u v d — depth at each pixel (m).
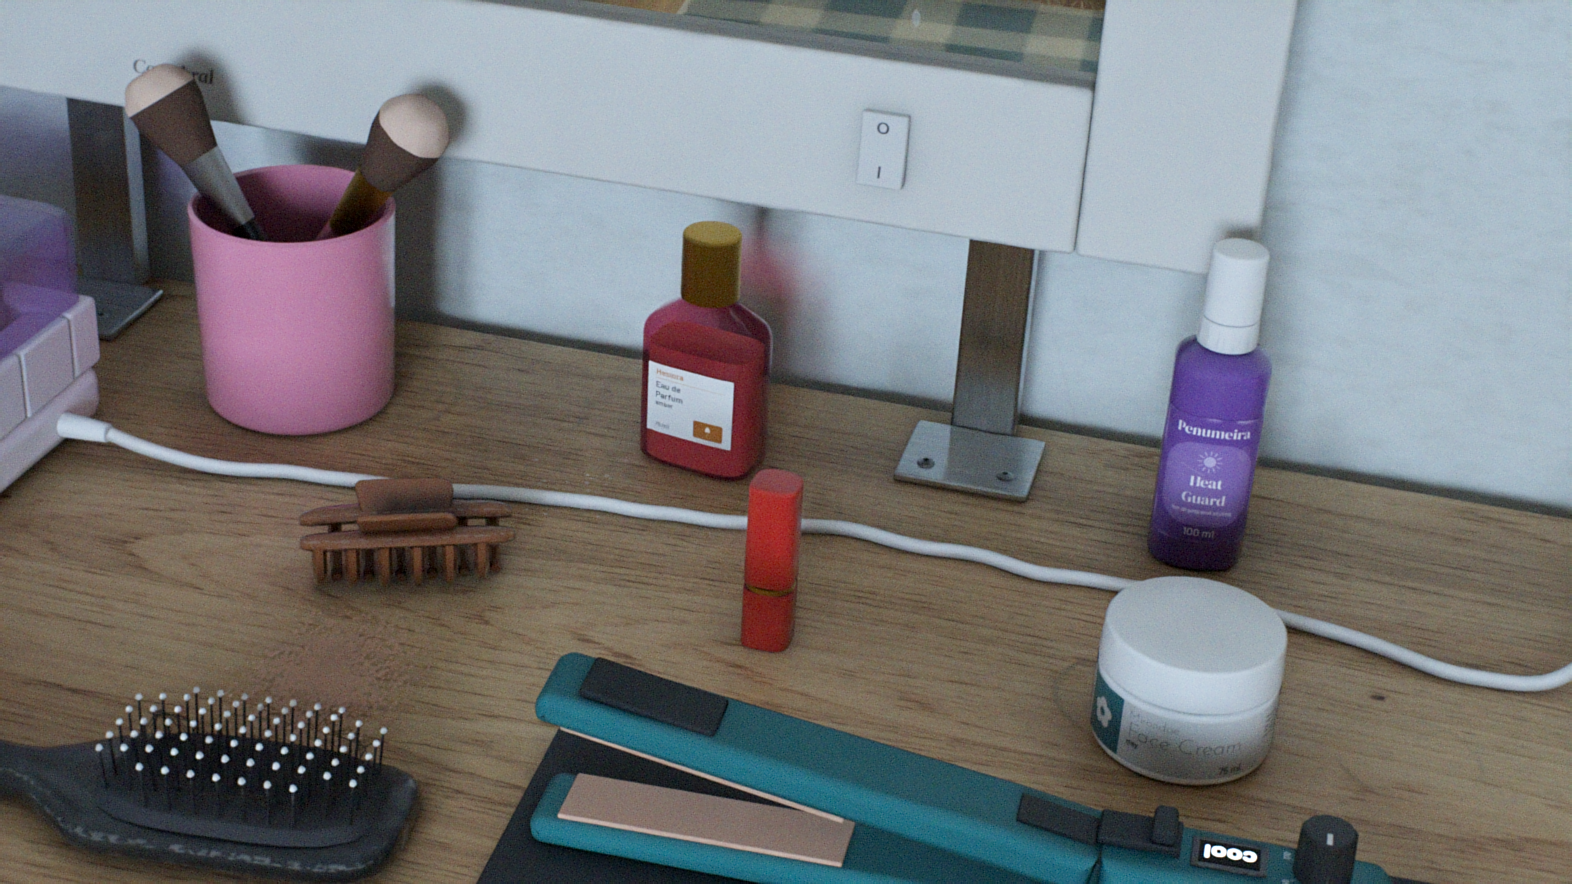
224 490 1.042
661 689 0.821
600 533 1.029
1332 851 0.777
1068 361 1.138
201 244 1.052
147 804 0.820
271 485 1.048
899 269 1.139
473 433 1.098
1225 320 0.980
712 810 0.841
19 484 1.037
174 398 1.111
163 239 1.236
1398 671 0.971
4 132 1.231
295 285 1.045
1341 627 0.985
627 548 1.020
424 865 0.833
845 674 0.947
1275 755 0.916
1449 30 1.022
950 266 1.131
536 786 0.870
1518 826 0.886
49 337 1.028
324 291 1.050
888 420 1.131
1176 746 0.886
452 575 0.975
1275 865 0.797
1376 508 1.084
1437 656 0.982
